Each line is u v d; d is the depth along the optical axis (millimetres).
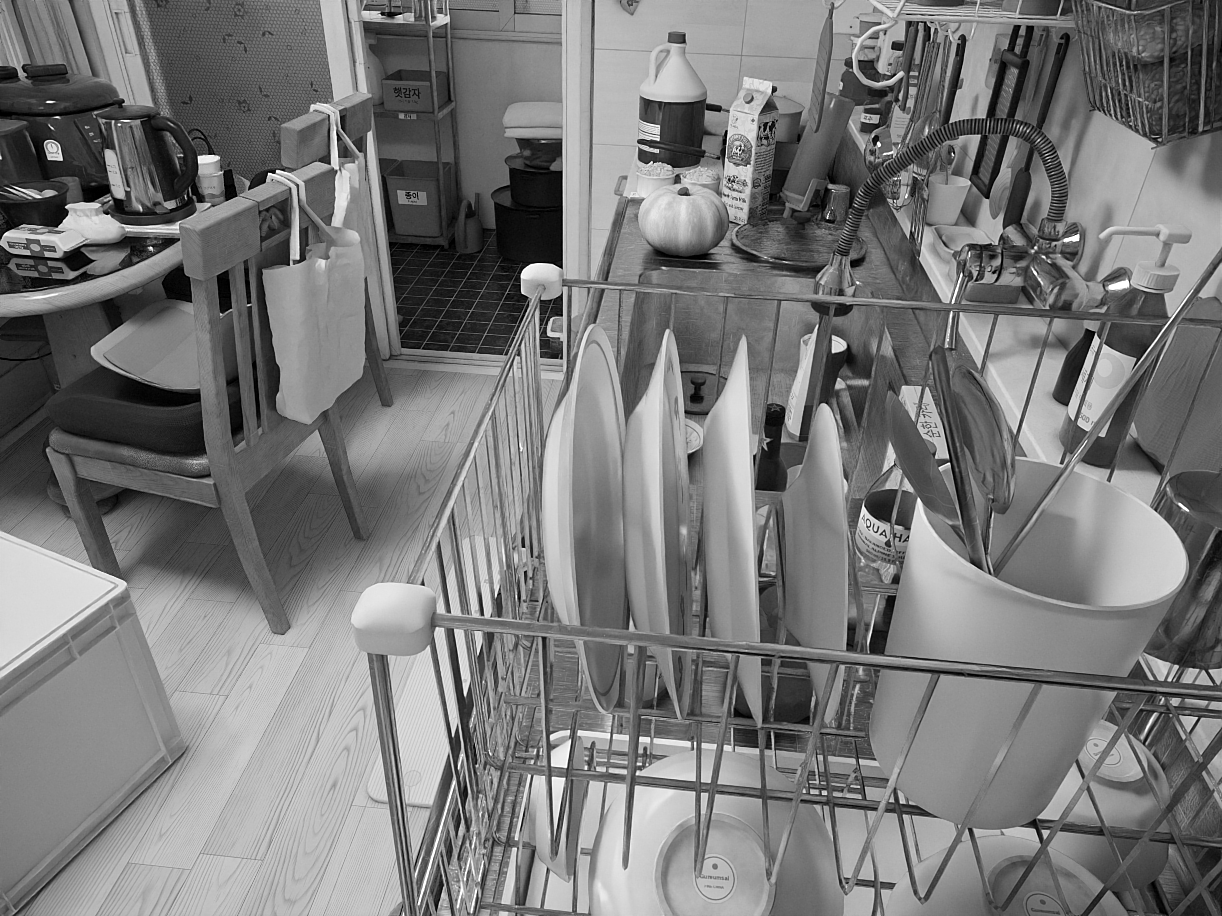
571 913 479
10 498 2309
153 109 1921
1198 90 734
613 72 2389
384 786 1597
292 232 1603
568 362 486
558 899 576
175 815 1551
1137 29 745
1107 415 327
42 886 1428
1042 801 348
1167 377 722
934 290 1291
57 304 1695
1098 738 538
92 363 2228
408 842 304
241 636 1916
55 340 2200
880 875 596
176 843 1507
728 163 1699
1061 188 953
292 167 1990
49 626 1350
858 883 518
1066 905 330
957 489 273
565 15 2352
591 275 2721
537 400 512
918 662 240
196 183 2112
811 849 441
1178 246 842
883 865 602
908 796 363
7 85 2061
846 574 319
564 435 324
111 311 2172
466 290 3553
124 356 1762
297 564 2119
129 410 1675
